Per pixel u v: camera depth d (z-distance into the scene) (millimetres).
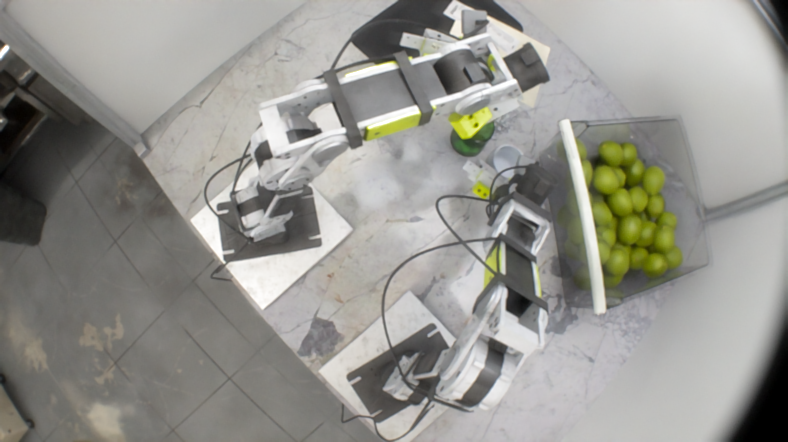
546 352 806
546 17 992
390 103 463
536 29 1016
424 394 485
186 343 1649
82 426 1520
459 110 488
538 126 942
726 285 604
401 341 811
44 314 1667
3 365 1579
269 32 1016
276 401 1585
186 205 905
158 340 1650
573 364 795
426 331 806
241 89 975
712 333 551
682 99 750
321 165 510
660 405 547
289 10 1018
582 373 787
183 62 877
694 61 651
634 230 762
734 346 458
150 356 1630
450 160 922
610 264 752
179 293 1705
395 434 758
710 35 567
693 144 792
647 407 580
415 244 877
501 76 520
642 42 763
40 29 511
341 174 918
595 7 821
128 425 1537
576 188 720
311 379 1611
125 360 1622
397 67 474
